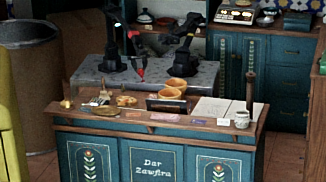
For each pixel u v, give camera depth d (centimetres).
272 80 563.6
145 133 418.5
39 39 512.3
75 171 441.3
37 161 539.9
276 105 573.8
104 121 420.3
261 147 449.5
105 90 471.0
